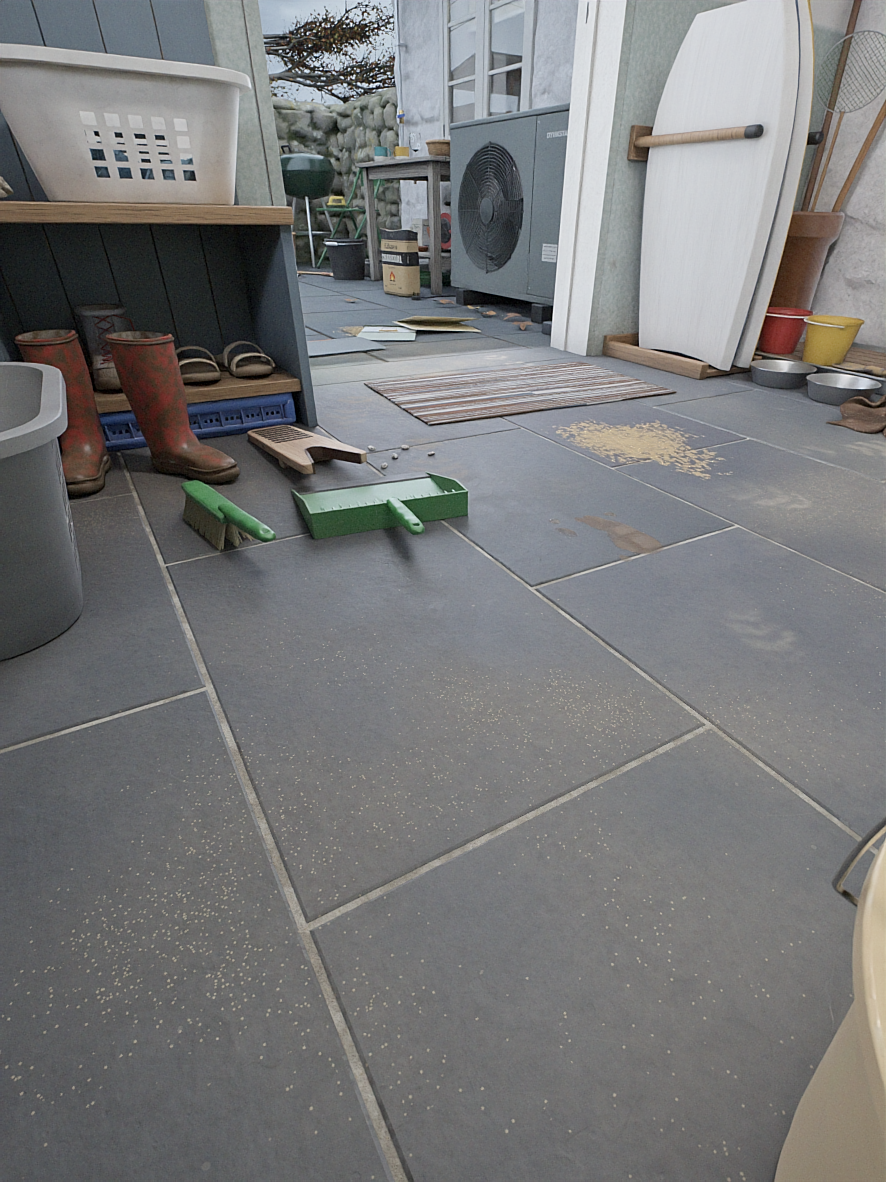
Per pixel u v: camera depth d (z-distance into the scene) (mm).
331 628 735
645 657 698
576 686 653
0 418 801
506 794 531
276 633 724
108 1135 333
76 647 695
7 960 408
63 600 697
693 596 811
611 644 718
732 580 848
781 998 397
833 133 2141
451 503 987
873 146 2051
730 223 1687
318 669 669
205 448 1120
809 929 435
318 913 439
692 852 486
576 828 503
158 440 1096
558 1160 327
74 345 1026
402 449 1285
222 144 1107
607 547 924
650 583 837
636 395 1679
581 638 726
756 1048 373
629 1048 372
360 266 4265
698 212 1756
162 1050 367
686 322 1928
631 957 417
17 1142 330
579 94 1844
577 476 1171
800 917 443
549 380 1810
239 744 574
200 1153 327
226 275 1473
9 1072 356
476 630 736
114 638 710
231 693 634
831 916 444
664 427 1450
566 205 2021
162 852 478
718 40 1560
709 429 1444
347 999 392
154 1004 387
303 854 478
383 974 405
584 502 1066
